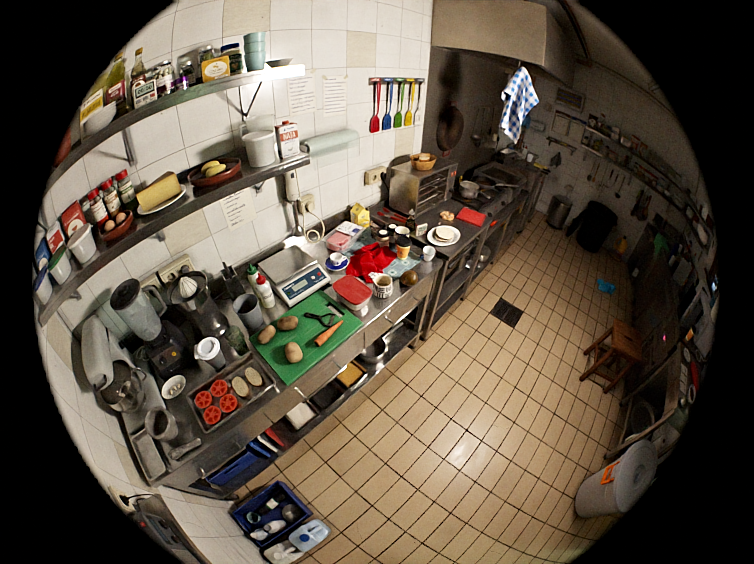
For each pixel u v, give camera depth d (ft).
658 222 7.580
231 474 3.499
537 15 2.518
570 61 4.683
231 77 1.880
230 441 2.673
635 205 8.196
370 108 4.410
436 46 4.397
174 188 2.286
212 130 2.724
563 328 7.090
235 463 3.433
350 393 5.059
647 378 4.325
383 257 4.672
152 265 2.936
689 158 4.360
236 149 3.128
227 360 3.204
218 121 2.714
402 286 4.289
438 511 3.904
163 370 2.765
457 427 5.205
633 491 1.979
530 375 6.043
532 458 4.516
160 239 2.867
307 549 2.802
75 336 2.088
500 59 5.992
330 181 4.717
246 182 2.675
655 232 7.322
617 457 3.944
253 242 4.147
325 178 4.592
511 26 3.056
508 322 7.290
